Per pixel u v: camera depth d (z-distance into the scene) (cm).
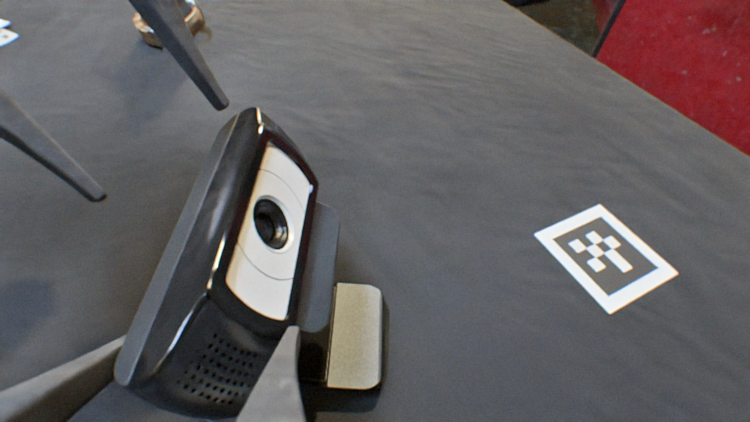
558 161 34.5
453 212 30.1
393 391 21.5
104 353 11.4
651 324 24.9
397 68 43.0
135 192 29.7
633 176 33.8
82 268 25.3
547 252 28.1
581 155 35.2
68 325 22.9
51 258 25.7
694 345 24.2
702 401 22.1
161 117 35.5
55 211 28.2
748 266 28.3
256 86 39.4
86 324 23.0
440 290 25.7
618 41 70.5
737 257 28.7
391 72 42.4
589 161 34.7
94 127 34.2
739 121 58.2
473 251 27.8
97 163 31.4
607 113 39.6
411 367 22.4
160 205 29.0
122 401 20.5
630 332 24.5
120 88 38.0
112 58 41.3
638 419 21.3
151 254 26.3
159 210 28.7
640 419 21.3
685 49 61.6
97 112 35.5
